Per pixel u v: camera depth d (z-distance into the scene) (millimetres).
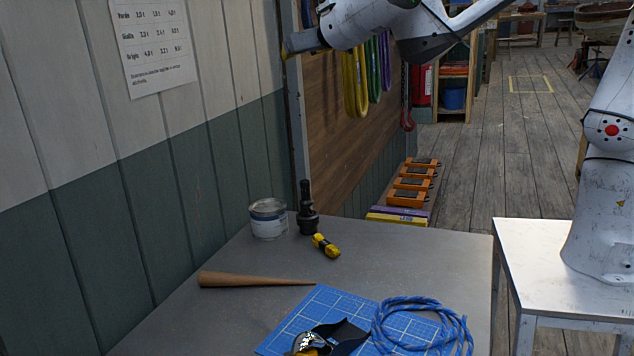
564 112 5268
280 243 1107
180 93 953
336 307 856
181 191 981
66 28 692
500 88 6822
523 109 5537
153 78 872
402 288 901
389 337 761
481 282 902
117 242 820
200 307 890
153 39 865
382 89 2217
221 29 1077
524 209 3032
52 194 694
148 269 902
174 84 931
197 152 1024
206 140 1053
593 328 822
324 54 1676
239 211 1221
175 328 836
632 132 743
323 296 890
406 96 3162
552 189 3301
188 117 984
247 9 1182
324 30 767
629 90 756
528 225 1124
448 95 5168
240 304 890
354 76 1690
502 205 3111
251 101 1238
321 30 773
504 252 1016
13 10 616
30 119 650
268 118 1340
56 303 712
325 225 1180
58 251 708
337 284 929
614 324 809
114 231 811
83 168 739
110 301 815
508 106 5736
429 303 840
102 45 756
